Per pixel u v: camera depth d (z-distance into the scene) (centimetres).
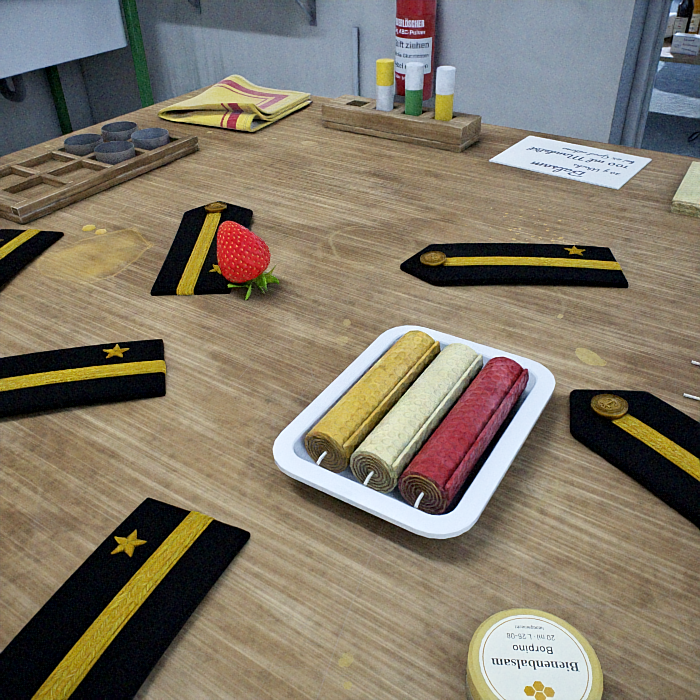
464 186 64.3
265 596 28.9
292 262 53.0
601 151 70.4
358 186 65.0
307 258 53.5
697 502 31.7
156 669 26.4
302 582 29.4
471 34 186.5
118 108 282.1
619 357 41.9
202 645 27.2
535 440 36.2
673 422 36.2
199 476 34.7
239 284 49.0
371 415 34.2
